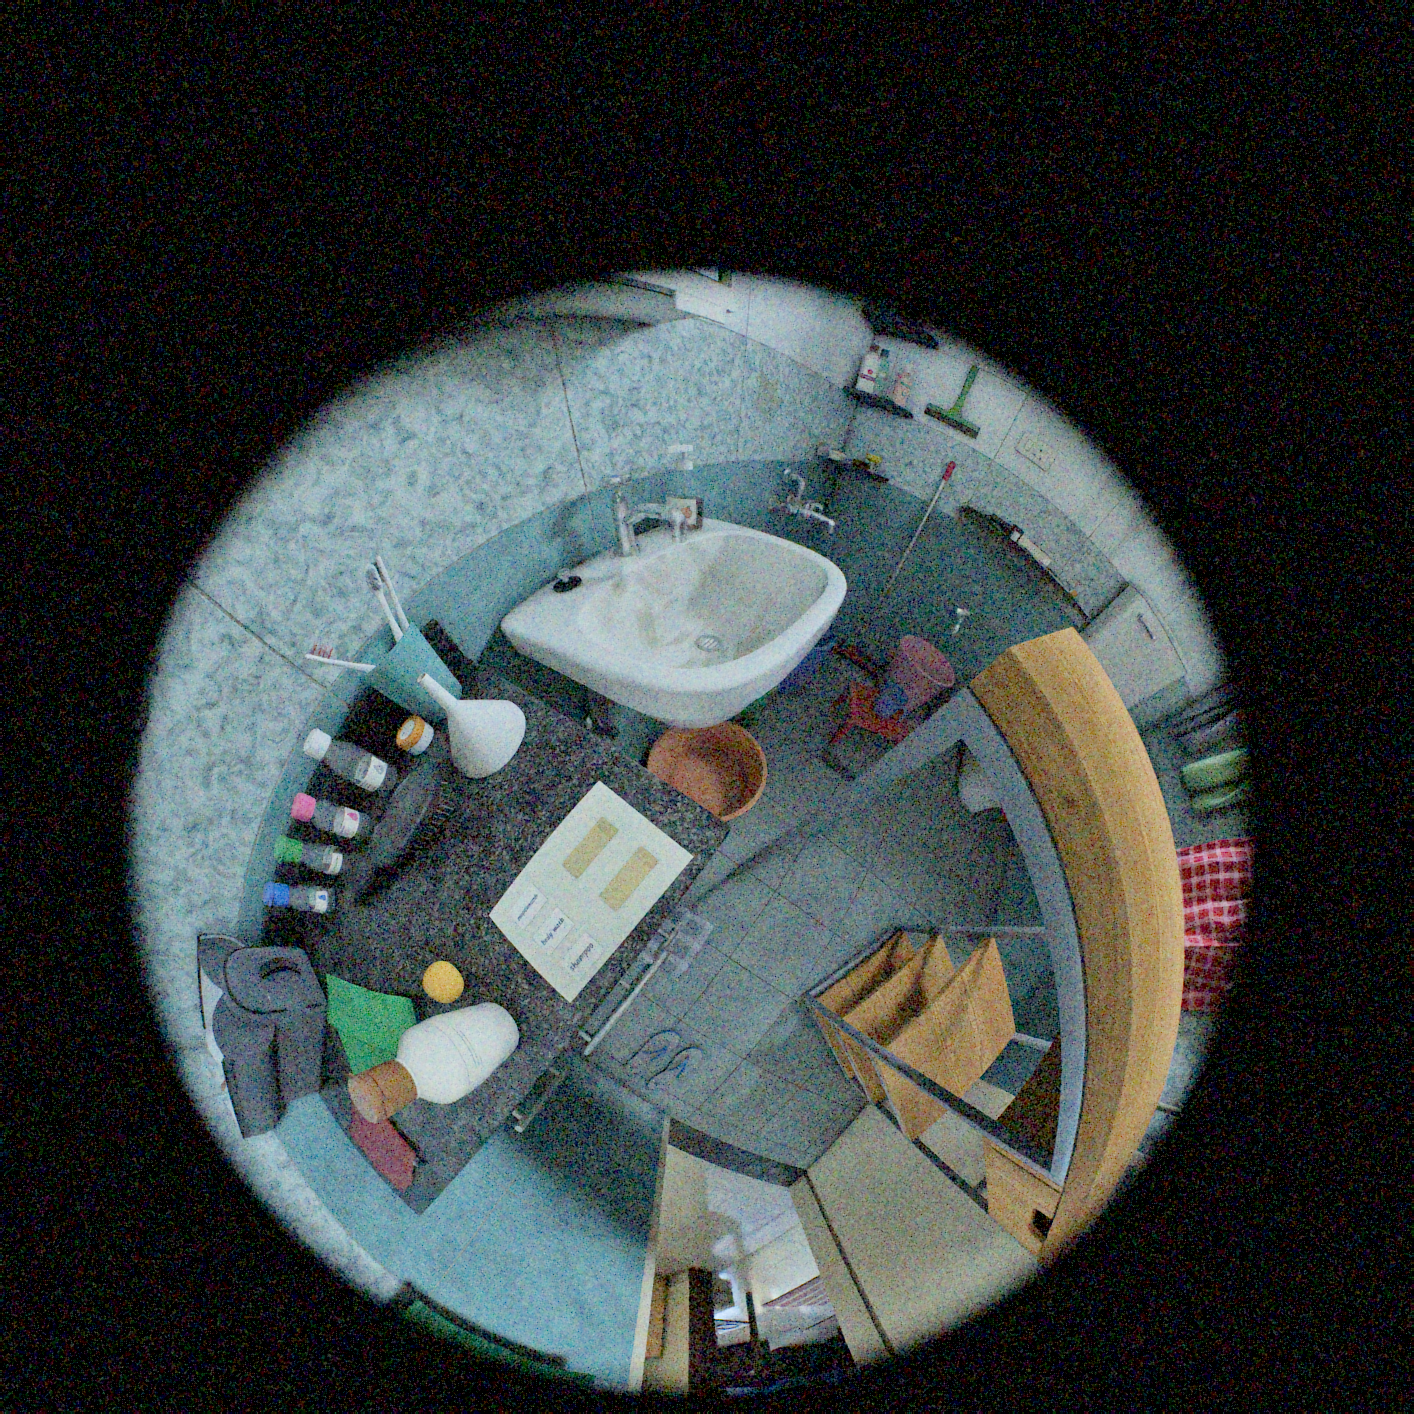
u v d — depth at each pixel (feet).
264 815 0.357
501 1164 0.947
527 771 0.746
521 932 0.638
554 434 0.373
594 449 0.530
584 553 1.019
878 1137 1.917
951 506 1.164
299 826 0.511
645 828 0.699
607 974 0.623
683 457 0.699
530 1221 0.624
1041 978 1.707
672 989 3.045
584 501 0.757
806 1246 1.607
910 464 1.005
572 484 0.641
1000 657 0.237
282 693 0.290
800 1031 2.889
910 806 3.553
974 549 1.426
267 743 0.300
